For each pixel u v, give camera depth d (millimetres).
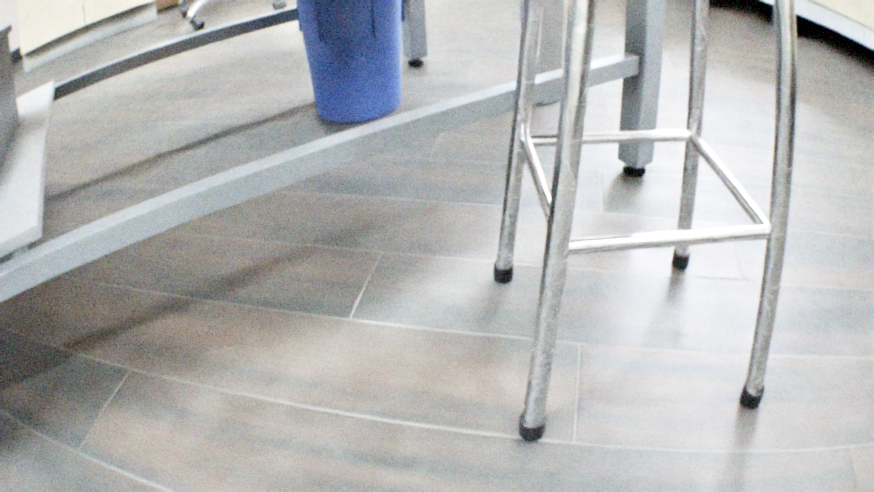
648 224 948
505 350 739
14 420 633
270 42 1964
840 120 1304
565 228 521
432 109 790
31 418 641
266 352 752
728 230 543
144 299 849
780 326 731
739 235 542
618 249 544
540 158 1148
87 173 1237
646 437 614
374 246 935
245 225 1005
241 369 728
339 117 1331
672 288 814
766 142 1187
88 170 1250
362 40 1235
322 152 716
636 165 1050
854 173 1072
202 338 776
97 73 1168
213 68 1782
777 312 754
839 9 1733
